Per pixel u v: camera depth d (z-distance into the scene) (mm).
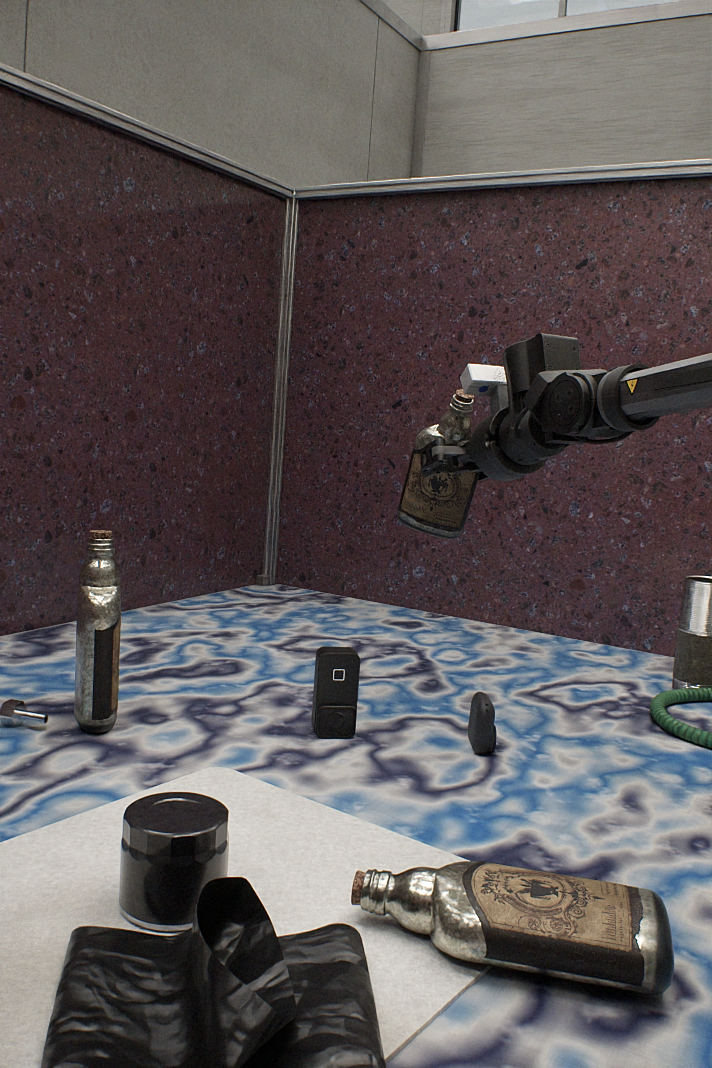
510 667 1273
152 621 1391
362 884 591
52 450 1283
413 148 2745
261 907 546
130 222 1356
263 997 494
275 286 1680
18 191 1181
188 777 812
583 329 1432
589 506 1446
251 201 1591
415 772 871
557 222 1441
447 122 2689
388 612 1575
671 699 1134
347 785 829
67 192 1249
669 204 1353
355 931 558
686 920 633
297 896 625
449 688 1153
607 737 1008
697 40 2333
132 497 1430
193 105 1902
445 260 1541
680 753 972
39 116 1193
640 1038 504
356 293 1632
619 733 1024
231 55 1985
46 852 659
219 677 1131
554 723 1044
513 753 939
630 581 1421
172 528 1519
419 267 1567
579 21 2474
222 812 599
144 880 567
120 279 1353
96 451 1354
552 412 872
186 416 1515
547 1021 514
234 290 1582
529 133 2570
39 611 1298
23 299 1210
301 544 1728
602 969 525
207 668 1165
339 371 1661
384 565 1640
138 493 1441
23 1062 446
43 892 605
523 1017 516
